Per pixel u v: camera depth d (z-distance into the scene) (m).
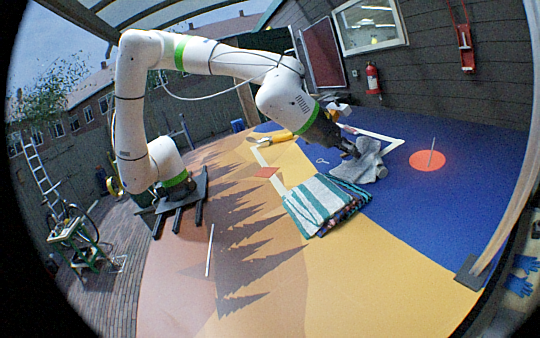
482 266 0.119
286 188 0.593
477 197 0.282
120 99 0.320
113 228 1.452
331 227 0.373
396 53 1.482
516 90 0.635
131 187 0.380
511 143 0.354
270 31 2.838
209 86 5.544
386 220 0.354
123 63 0.296
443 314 0.105
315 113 0.446
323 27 2.181
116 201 2.275
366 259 0.275
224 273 0.291
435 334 0.078
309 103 0.443
